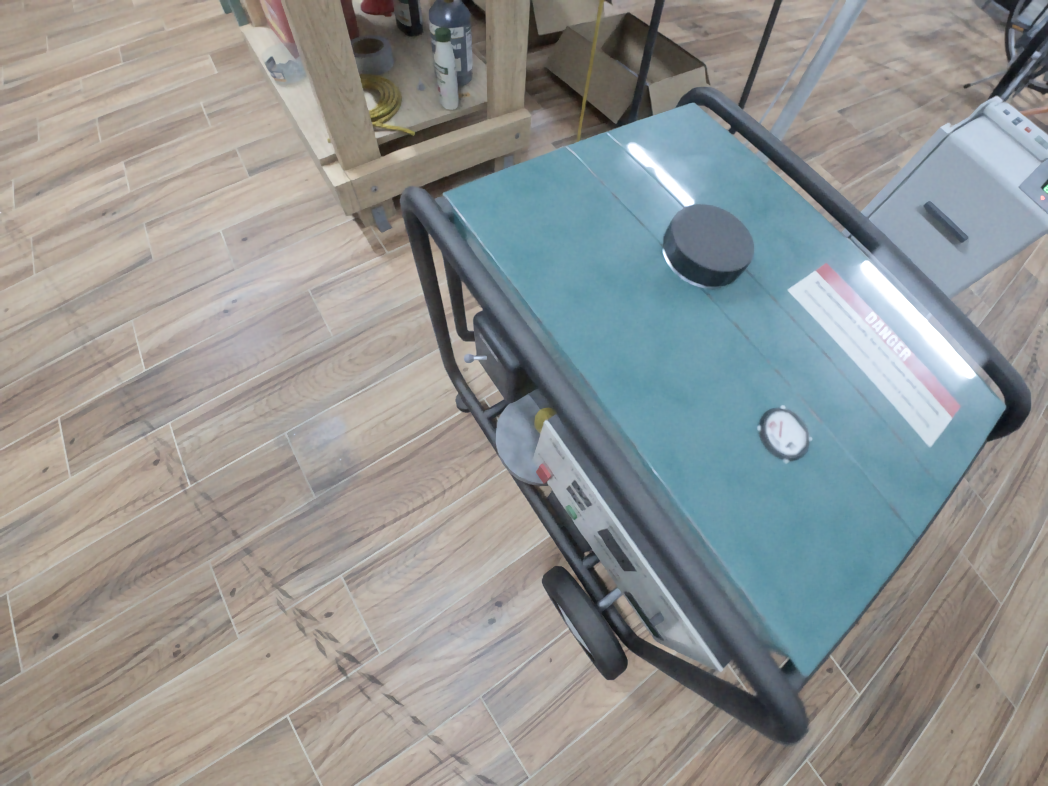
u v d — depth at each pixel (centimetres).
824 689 72.2
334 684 65.7
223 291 93.8
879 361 39.2
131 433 78.3
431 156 95.2
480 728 65.4
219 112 119.4
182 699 61.5
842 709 70.8
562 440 45.7
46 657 60.6
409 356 91.9
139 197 103.1
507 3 79.1
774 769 66.0
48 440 75.4
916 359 39.9
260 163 111.6
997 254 65.7
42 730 56.3
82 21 138.3
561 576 63.6
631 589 51.3
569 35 127.0
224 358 87.1
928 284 42.5
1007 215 61.7
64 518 70.1
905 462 35.0
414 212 39.9
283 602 69.9
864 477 34.0
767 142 50.0
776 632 28.4
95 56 128.8
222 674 64.0
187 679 62.8
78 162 106.7
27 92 118.3
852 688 72.5
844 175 137.0
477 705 66.8
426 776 61.6
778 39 176.2
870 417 36.5
